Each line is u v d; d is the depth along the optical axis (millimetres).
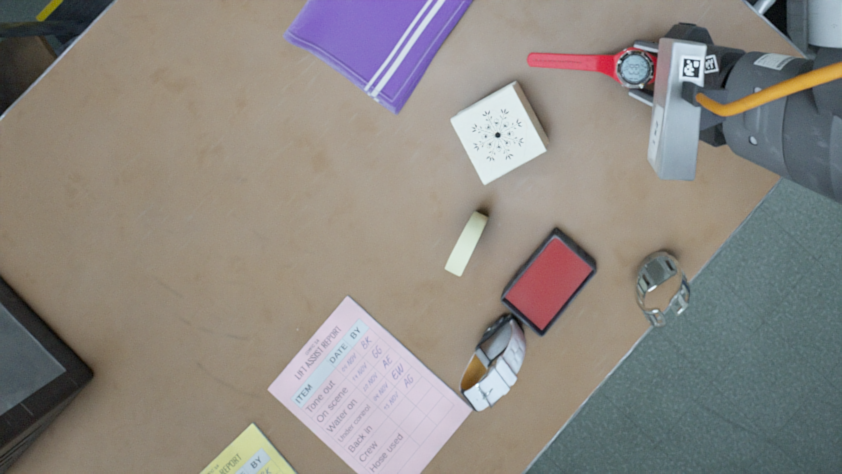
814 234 1075
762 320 1064
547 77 363
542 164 360
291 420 349
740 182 359
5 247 356
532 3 367
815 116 168
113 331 353
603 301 354
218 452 348
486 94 363
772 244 1074
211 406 349
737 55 255
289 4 367
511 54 364
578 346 352
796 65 198
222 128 361
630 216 357
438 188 359
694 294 1068
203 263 356
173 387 350
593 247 356
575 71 364
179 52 365
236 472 345
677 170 182
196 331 353
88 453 348
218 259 356
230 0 367
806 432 1050
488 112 331
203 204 358
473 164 360
